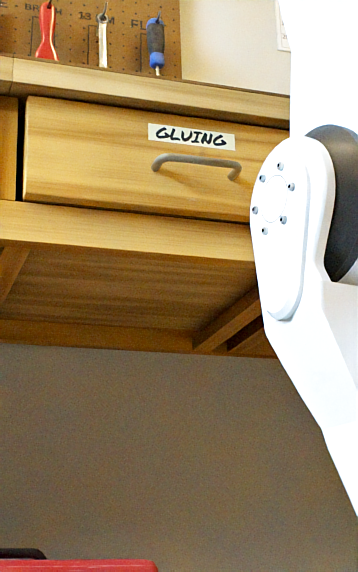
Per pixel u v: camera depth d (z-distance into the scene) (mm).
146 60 1836
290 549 1636
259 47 1963
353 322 764
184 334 1648
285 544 1636
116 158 1131
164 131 1163
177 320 1555
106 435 1598
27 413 1567
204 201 1150
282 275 789
